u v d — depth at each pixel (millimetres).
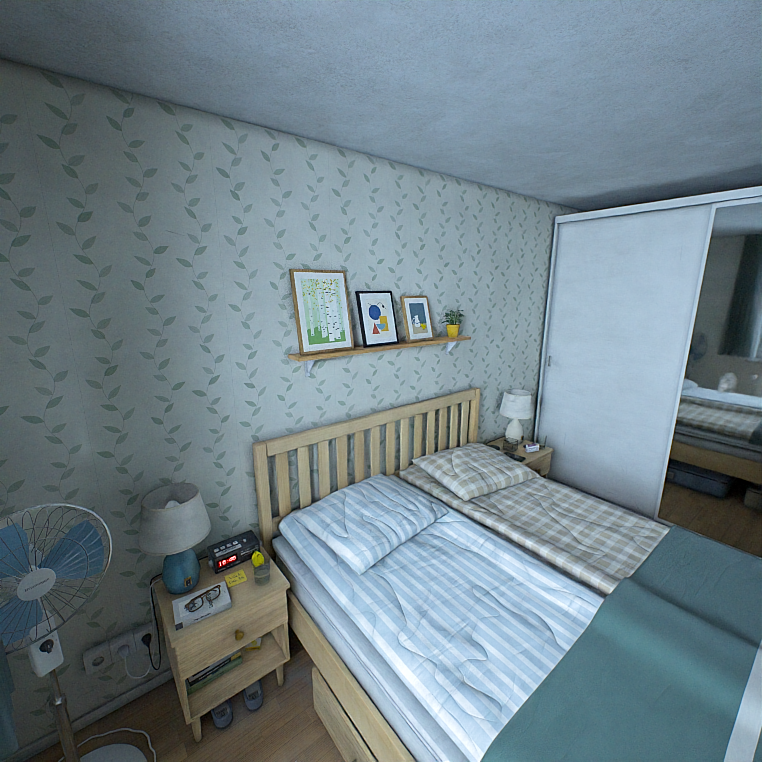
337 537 1639
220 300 1595
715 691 1066
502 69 1165
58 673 1473
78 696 1531
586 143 1764
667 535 1758
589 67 1156
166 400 1536
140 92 1296
